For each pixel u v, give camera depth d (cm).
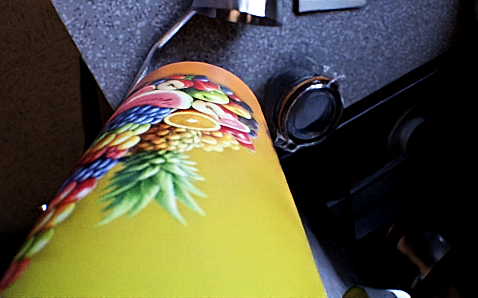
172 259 5.0
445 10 46.9
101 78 33.2
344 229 45.9
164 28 33.3
